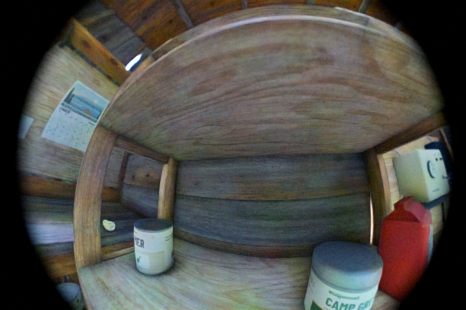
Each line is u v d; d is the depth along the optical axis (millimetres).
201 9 426
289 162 340
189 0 323
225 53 71
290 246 262
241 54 72
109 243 158
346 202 245
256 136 231
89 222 104
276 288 135
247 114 161
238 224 325
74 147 253
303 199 297
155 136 226
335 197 264
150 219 239
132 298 62
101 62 265
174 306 80
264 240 286
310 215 273
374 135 147
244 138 242
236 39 58
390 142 136
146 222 218
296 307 80
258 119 172
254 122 181
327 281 64
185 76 92
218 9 446
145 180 506
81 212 92
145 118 155
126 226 262
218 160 413
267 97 123
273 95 119
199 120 177
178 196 420
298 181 312
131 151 244
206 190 387
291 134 210
